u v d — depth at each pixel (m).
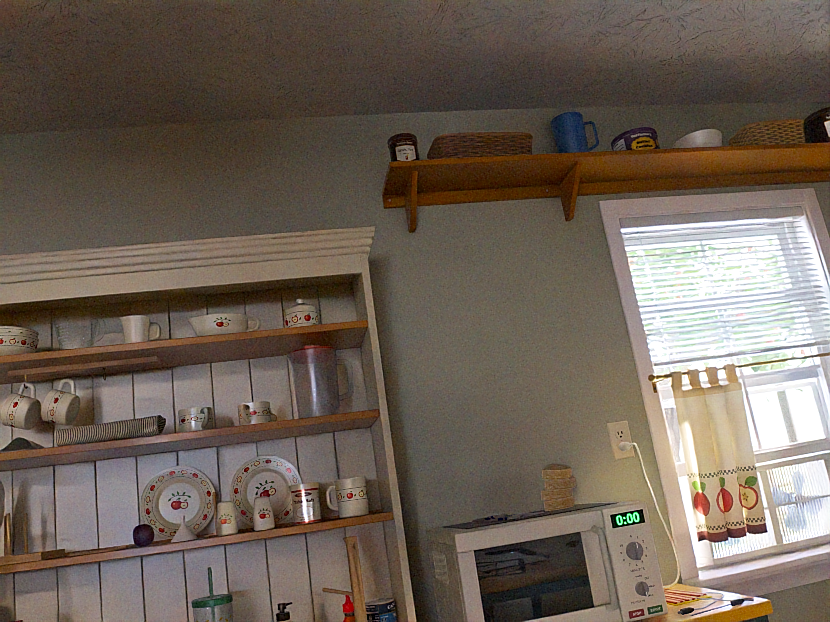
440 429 2.041
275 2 1.719
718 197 2.422
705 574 2.047
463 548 1.528
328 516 1.907
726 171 2.413
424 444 2.021
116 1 1.626
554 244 2.275
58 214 2.035
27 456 1.598
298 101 2.163
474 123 2.357
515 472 2.040
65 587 1.748
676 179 2.405
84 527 1.796
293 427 1.730
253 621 1.800
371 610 1.751
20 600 1.721
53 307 1.936
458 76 2.158
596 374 2.170
